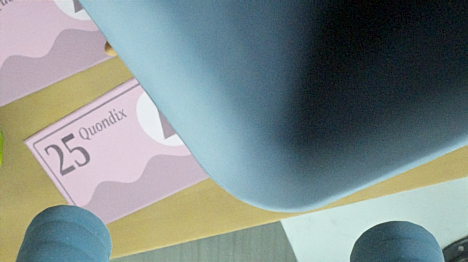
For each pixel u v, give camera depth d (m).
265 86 0.386
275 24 0.401
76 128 0.577
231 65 0.378
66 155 0.591
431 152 0.323
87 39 0.544
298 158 0.365
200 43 0.371
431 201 1.165
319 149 0.361
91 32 0.540
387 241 0.172
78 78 0.560
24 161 0.610
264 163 0.368
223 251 1.777
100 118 0.566
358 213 1.219
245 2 0.393
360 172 0.341
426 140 0.325
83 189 0.597
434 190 1.157
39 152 0.600
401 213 1.192
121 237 0.602
